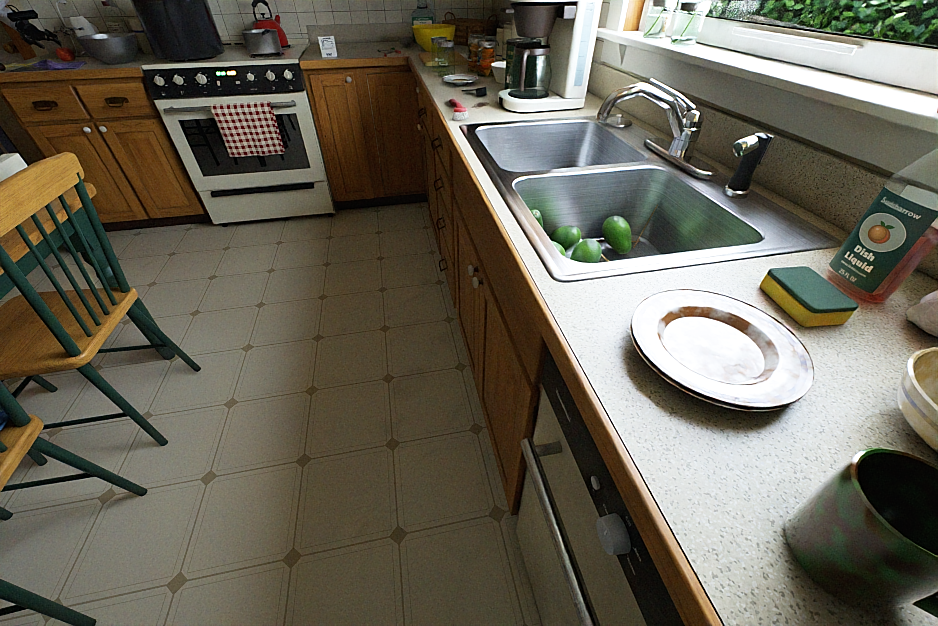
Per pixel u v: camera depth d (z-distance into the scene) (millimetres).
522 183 915
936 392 426
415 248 2393
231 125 2128
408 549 1154
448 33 2210
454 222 1430
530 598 1062
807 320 523
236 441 1421
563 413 584
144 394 1581
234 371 1669
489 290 994
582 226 1019
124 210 2422
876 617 294
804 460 387
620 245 970
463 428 1456
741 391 420
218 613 1042
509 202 807
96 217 1199
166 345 1537
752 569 318
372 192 2649
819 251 669
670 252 955
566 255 991
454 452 1384
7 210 913
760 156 765
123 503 1258
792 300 540
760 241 695
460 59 1992
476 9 2615
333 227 2593
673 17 1166
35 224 1004
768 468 381
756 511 351
